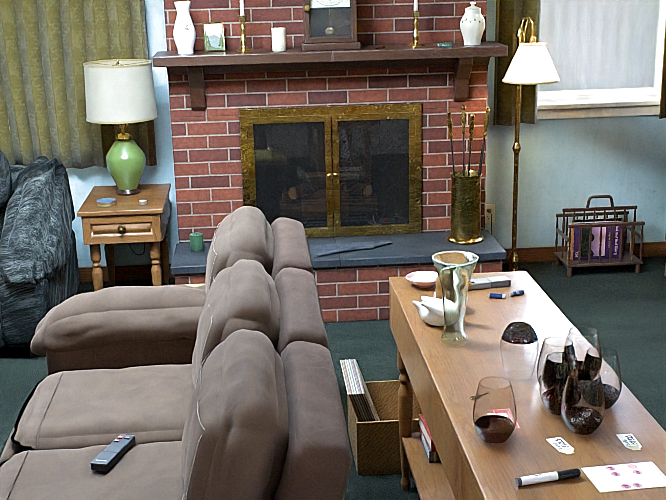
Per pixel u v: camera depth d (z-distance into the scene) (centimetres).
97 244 514.2
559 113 581.5
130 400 317.8
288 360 221.4
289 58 498.3
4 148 554.4
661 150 593.5
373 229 542.7
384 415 398.4
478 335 288.8
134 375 334.7
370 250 518.4
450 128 512.0
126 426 302.8
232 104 522.0
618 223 569.6
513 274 341.1
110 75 508.0
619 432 230.3
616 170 594.6
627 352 470.1
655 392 428.2
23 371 464.8
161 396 319.1
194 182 531.3
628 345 478.2
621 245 573.5
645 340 483.7
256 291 245.6
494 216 595.8
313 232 540.5
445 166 539.6
